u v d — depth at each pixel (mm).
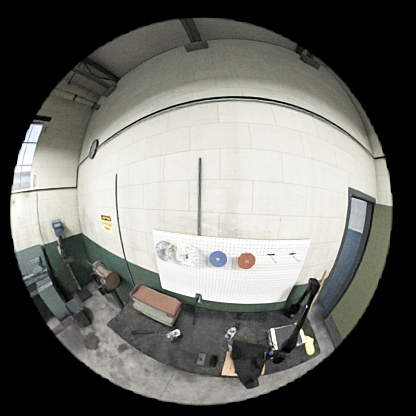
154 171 742
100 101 941
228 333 445
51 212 710
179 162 685
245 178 599
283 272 576
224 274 688
